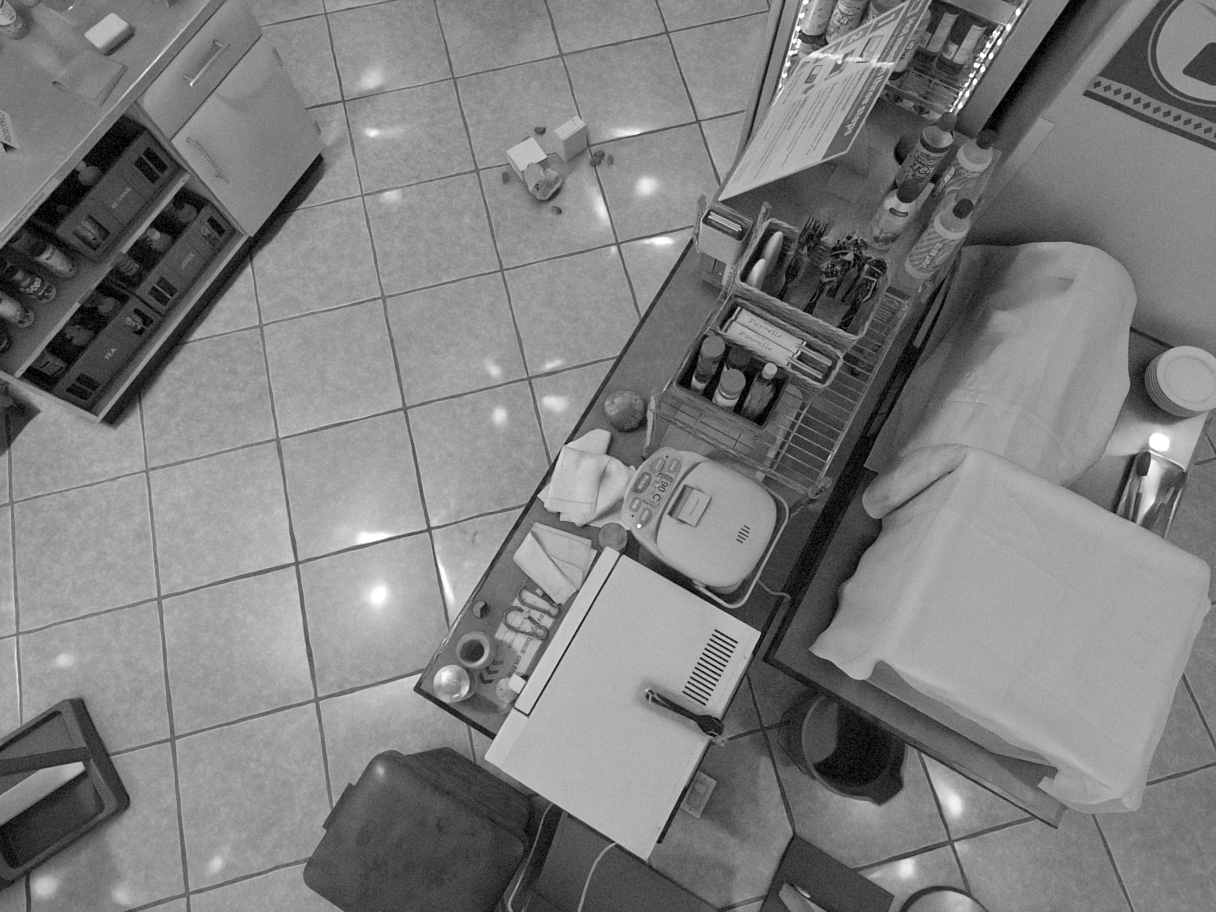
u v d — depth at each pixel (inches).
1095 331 63.49
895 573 53.05
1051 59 73.65
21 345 83.52
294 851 85.64
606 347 102.71
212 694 90.25
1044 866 85.45
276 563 94.55
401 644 91.89
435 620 92.68
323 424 99.58
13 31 77.54
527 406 100.35
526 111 113.17
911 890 84.72
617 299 104.69
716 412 53.62
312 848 85.73
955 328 69.85
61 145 75.08
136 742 88.78
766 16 118.10
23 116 75.99
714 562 53.18
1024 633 48.19
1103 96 56.16
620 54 116.07
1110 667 47.64
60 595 93.41
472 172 110.32
